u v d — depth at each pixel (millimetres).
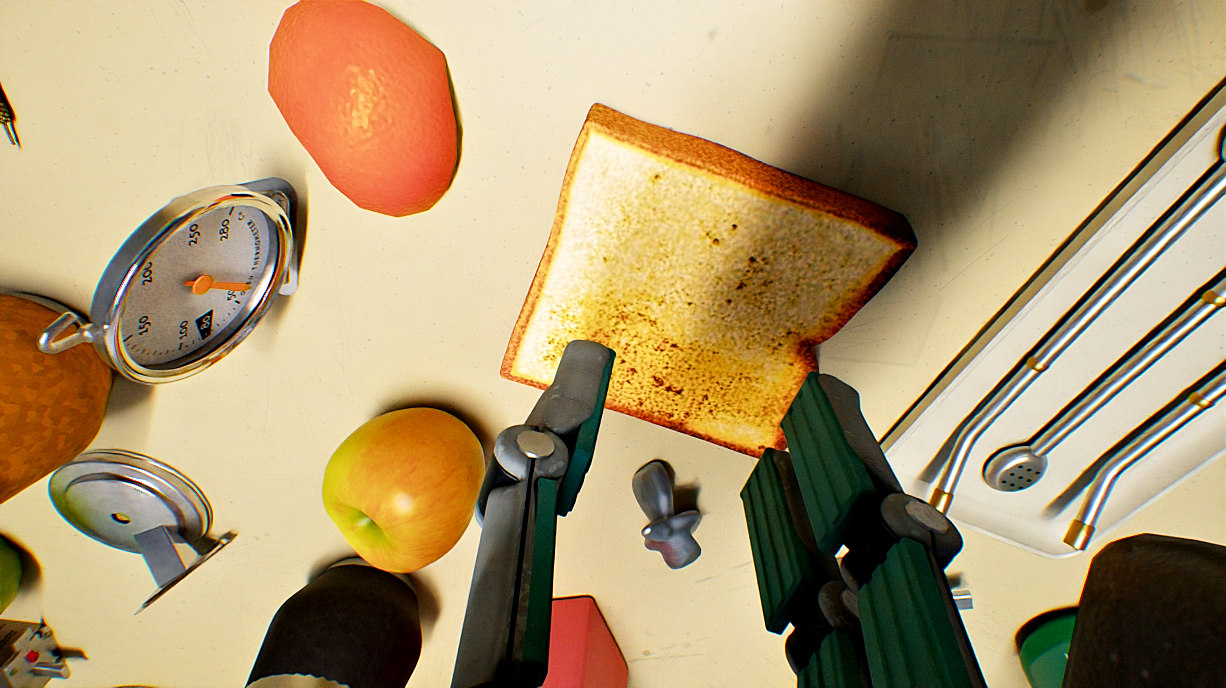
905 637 109
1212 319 256
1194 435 285
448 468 273
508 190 253
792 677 421
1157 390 275
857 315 271
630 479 336
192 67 239
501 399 313
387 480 262
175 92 244
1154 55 213
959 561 348
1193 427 284
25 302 287
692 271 243
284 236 257
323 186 259
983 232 248
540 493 118
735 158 231
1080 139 228
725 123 233
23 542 402
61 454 282
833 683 125
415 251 272
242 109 245
